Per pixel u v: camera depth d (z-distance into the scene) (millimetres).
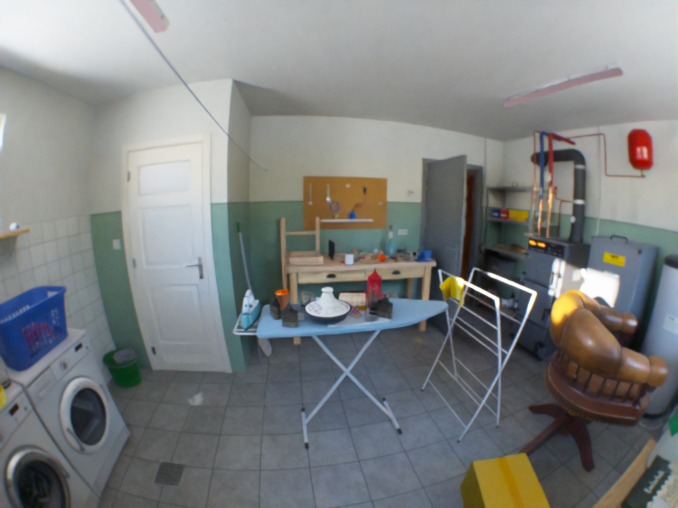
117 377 1554
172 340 1963
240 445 1357
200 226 1845
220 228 1887
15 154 602
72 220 1320
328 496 1066
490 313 3496
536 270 2254
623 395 789
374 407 1822
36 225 911
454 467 1226
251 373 2158
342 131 2912
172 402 1606
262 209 2894
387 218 3254
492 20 907
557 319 1154
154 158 1637
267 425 1574
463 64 1451
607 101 1309
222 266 1948
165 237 1791
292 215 2988
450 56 1374
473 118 2581
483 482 871
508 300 3366
